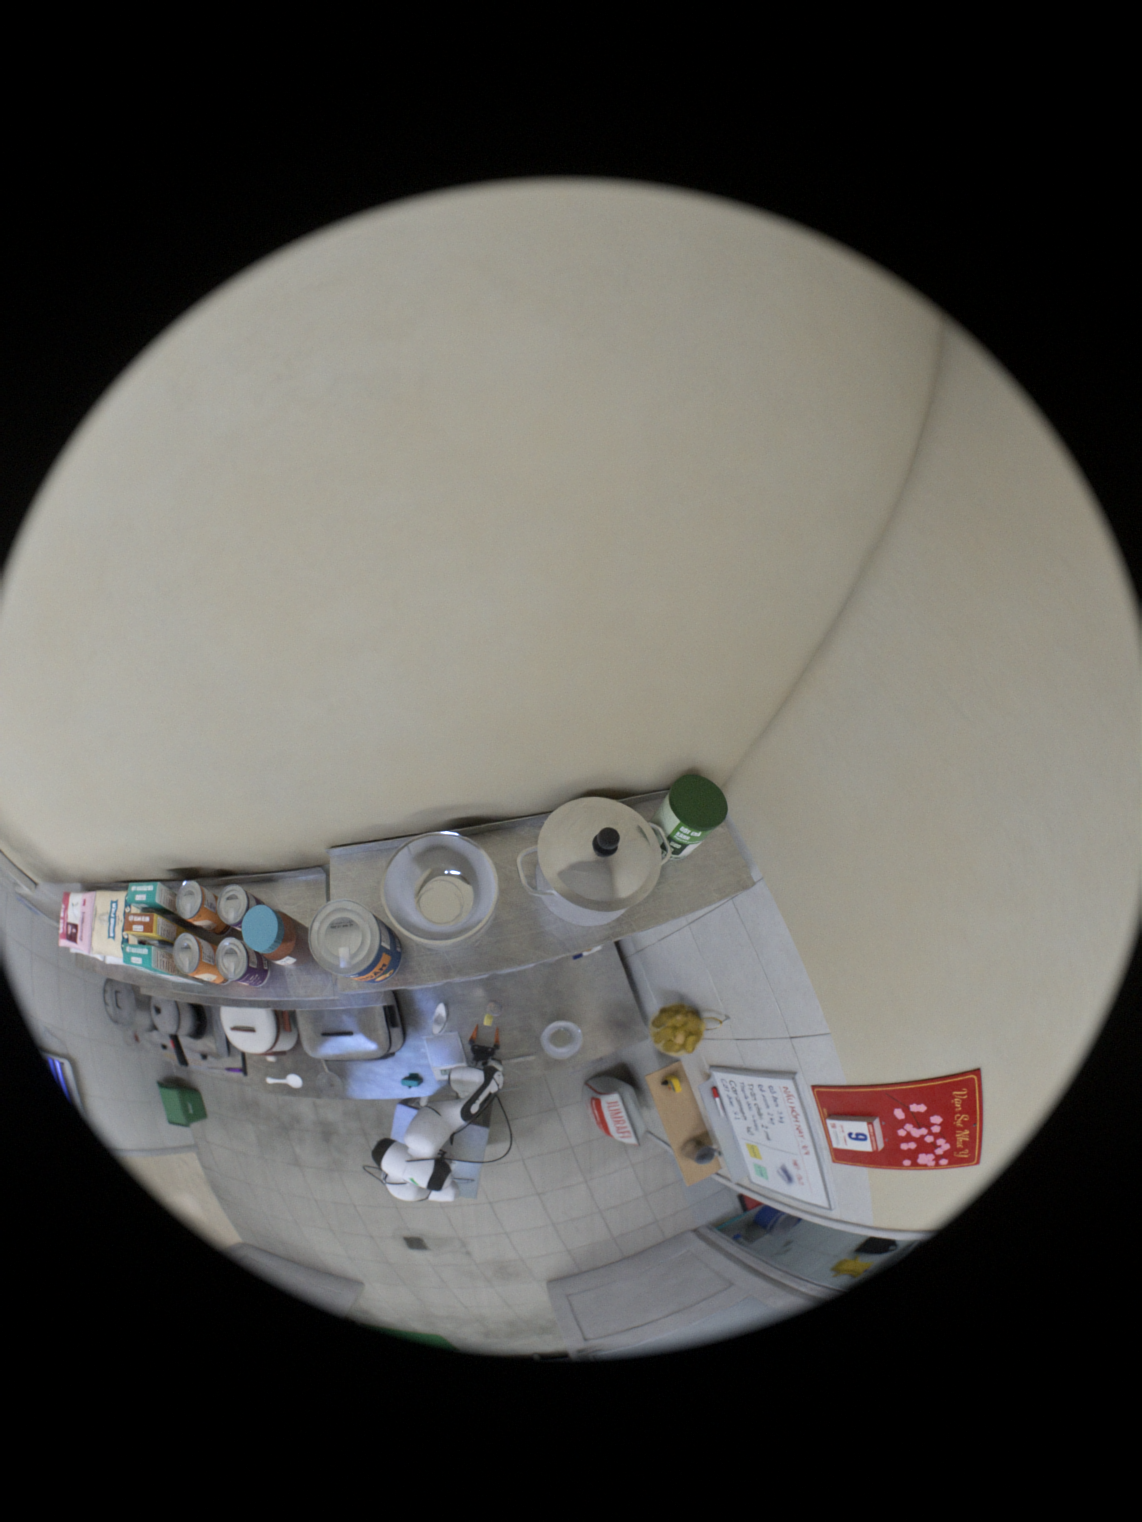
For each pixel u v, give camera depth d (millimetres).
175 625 185
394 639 306
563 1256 732
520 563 287
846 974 479
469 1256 649
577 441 207
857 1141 292
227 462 115
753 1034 722
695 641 423
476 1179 767
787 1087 557
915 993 326
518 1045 1152
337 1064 935
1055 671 123
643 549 305
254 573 198
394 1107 1358
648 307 105
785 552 335
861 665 431
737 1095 737
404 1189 414
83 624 102
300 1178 755
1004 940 192
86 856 277
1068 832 115
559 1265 663
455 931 461
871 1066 365
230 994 385
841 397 158
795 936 615
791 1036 594
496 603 313
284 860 532
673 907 585
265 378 77
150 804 306
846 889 498
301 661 283
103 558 84
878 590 364
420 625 305
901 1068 298
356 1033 864
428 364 126
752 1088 679
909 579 308
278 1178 669
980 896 249
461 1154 840
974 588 213
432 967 468
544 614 338
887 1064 331
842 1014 470
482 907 484
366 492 193
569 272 74
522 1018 1225
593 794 657
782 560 344
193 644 209
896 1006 356
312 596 240
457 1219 882
